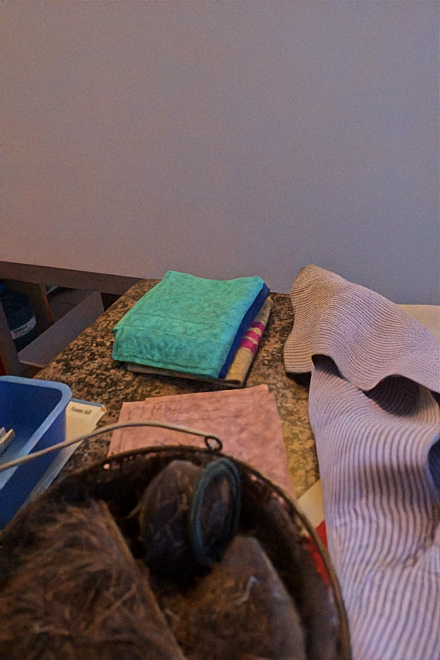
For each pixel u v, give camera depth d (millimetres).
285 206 980
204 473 264
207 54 909
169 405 487
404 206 885
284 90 882
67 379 560
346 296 550
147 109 1009
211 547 260
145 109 1011
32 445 385
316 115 878
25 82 1104
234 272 1099
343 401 394
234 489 262
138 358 557
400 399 424
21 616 205
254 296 609
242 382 518
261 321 618
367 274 972
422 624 230
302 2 807
